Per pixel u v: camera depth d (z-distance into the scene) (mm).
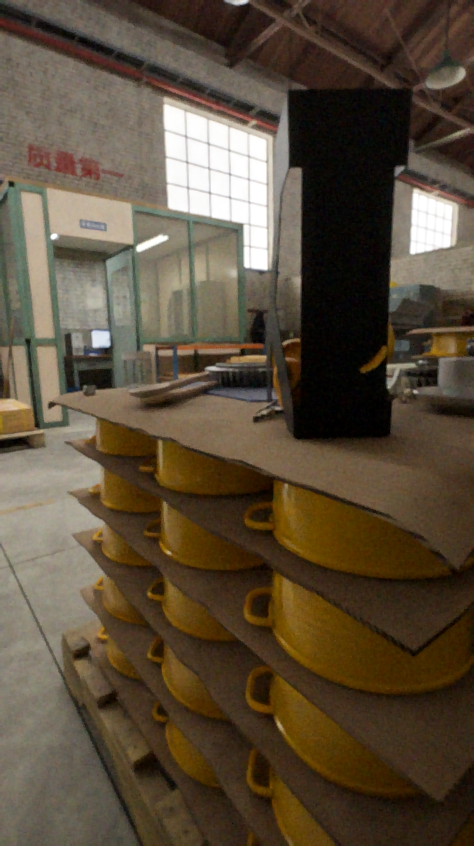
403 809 416
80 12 6721
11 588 1567
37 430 3939
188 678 690
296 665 446
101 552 953
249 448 427
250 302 9475
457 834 398
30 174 6594
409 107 378
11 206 4229
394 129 381
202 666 607
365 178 388
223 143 8748
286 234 9849
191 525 642
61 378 4725
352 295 408
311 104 376
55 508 2345
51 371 4670
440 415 555
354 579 389
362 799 426
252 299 9498
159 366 5446
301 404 424
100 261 7400
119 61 7102
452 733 366
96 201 4708
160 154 7800
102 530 1039
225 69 8370
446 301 7100
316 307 409
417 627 323
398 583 382
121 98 7262
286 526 451
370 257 402
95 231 4742
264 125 8838
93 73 6948
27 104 6452
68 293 7151
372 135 382
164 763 745
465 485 303
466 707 391
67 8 6607
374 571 389
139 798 732
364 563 393
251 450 422
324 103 376
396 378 726
